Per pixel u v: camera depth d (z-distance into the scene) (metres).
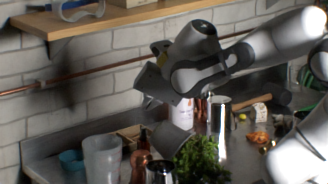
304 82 3.080
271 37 1.702
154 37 2.568
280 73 3.034
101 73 2.466
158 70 2.021
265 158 1.777
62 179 2.260
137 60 2.508
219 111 2.544
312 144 1.732
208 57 1.784
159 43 2.017
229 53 1.744
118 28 2.458
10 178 2.354
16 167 2.357
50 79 2.314
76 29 2.083
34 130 2.360
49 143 2.395
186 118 2.575
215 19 2.731
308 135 1.735
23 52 2.253
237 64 1.739
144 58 2.525
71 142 2.450
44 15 2.197
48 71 2.330
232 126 2.628
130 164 2.195
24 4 2.209
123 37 2.482
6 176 2.342
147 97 2.082
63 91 2.389
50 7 2.147
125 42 2.493
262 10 2.878
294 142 1.756
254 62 1.732
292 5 2.983
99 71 2.458
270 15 2.916
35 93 2.323
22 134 2.336
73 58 2.377
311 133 1.729
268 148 2.428
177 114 2.567
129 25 2.483
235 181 2.243
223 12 2.747
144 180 2.194
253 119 2.671
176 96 2.065
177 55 1.938
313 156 1.741
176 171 2.109
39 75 2.313
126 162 2.366
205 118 2.636
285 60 1.729
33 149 2.361
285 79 3.065
